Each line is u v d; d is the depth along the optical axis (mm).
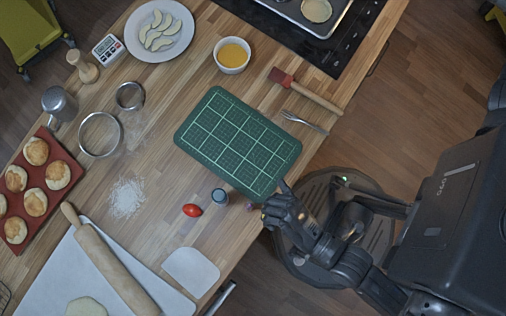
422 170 1846
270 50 1006
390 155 1867
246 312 1684
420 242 595
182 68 994
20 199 873
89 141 947
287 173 928
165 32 1010
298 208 751
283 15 1006
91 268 857
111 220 899
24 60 1858
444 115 1919
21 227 835
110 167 931
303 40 1010
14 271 858
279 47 1009
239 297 1703
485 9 1963
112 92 979
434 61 1997
